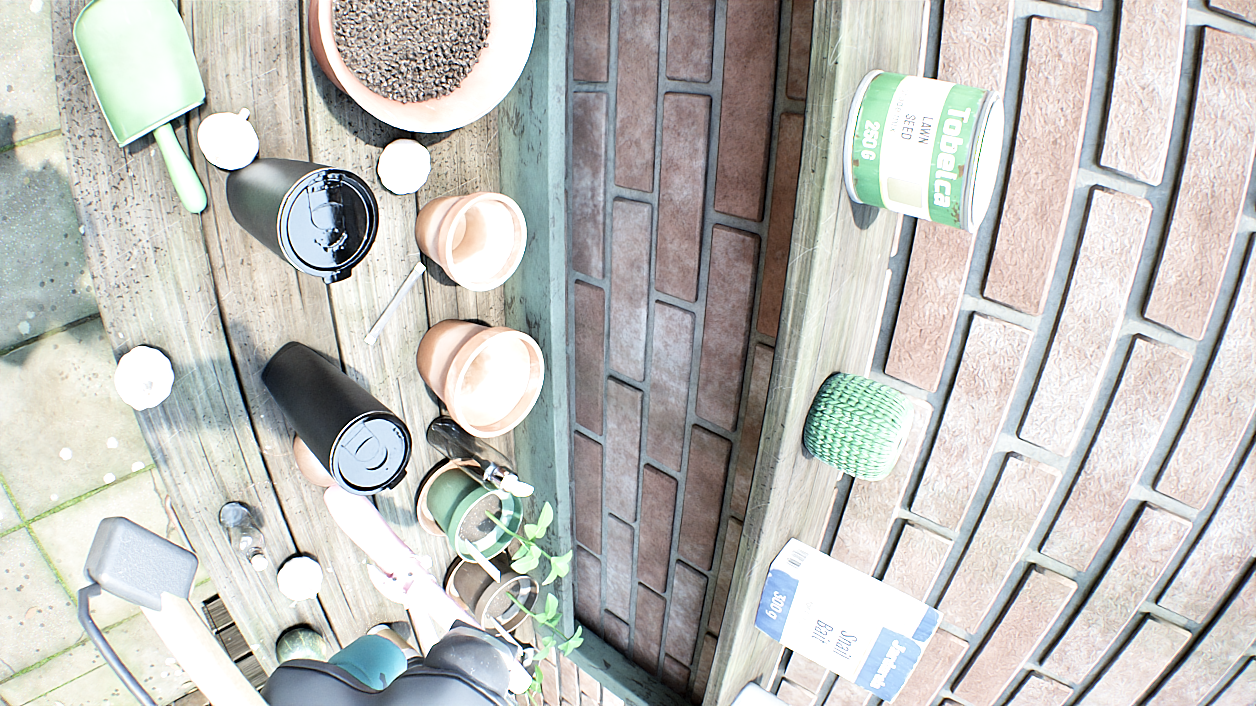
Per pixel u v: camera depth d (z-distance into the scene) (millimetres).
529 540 784
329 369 537
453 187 685
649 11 587
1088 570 455
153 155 416
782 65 520
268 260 542
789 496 495
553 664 1345
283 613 677
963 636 576
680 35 573
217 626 1274
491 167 716
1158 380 370
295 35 476
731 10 523
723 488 757
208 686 109
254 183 411
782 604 533
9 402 845
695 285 678
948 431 523
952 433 520
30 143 750
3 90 663
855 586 494
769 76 526
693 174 624
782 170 553
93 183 380
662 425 795
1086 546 449
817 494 568
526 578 916
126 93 368
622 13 610
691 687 978
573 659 1080
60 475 973
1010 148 408
